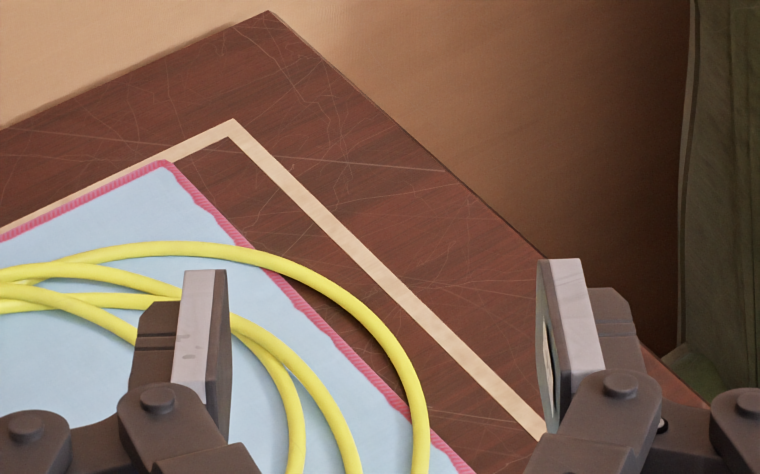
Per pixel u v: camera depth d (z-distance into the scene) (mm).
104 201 636
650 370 584
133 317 600
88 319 594
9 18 656
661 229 983
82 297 600
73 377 584
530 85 849
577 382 299
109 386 581
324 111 666
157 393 290
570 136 889
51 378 584
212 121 663
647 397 289
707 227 755
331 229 626
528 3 816
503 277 611
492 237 623
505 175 877
